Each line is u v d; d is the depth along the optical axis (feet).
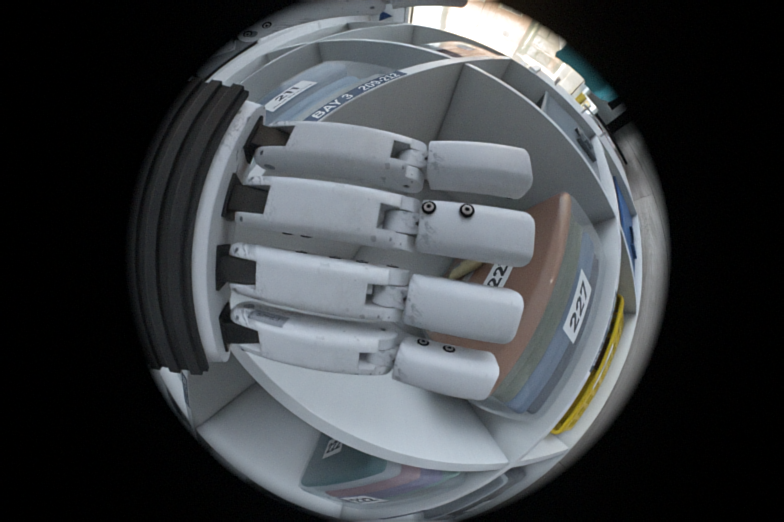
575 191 0.537
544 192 0.743
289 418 0.813
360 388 0.386
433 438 0.291
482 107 0.587
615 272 0.304
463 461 0.203
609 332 0.562
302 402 0.217
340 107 0.284
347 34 0.492
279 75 0.519
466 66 0.403
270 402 0.828
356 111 0.333
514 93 0.393
